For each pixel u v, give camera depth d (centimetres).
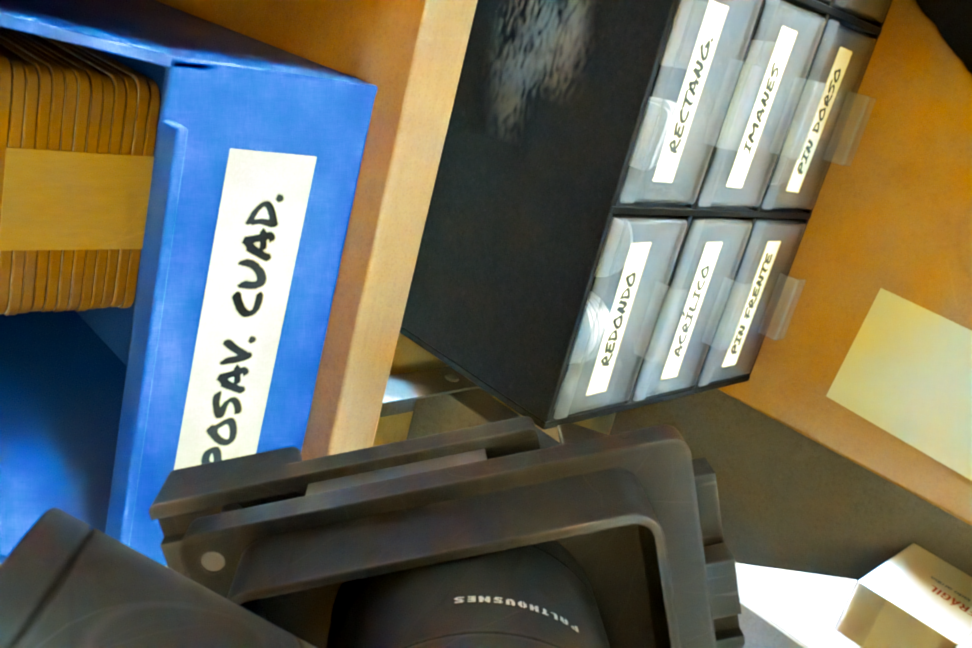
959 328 58.6
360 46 24.6
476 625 14.3
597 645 15.4
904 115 60.5
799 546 73.8
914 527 67.1
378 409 27.5
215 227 22.5
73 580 9.1
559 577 16.6
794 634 45.3
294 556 16.8
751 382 69.7
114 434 31.3
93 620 8.8
